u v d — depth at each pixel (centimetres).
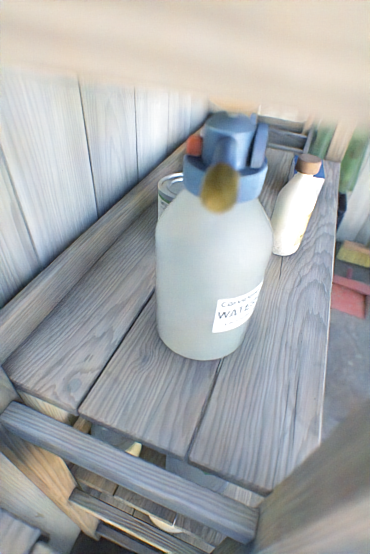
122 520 57.3
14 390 34.5
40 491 61.3
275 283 47.9
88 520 75.8
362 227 197.3
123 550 90.7
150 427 31.6
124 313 41.9
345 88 5.2
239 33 5.2
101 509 58.2
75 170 42.8
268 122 135.0
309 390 35.6
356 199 187.7
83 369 35.7
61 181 40.9
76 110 39.4
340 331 154.3
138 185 56.6
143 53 5.9
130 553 90.4
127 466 30.7
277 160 81.2
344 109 5.4
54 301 41.2
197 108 80.0
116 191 54.8
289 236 49.7
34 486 58.4
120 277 46.6
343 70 5.1
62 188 41.5
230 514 28.5
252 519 28.4
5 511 25.3
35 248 40.3
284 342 40.2
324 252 54.3
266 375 36.7
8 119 30.9
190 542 82.9
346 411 125.2
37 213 38.6
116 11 5.7
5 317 33.9
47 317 40.5
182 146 70.8
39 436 32.1
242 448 30.7
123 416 32.2
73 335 38.8
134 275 47.1
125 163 54.8
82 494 59.7
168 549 54.8
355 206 190.6
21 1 6.1
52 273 39.3
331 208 65.4
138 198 55.5
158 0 5.3
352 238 204.2
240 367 37.2
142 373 35.8
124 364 36.5
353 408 126.2
